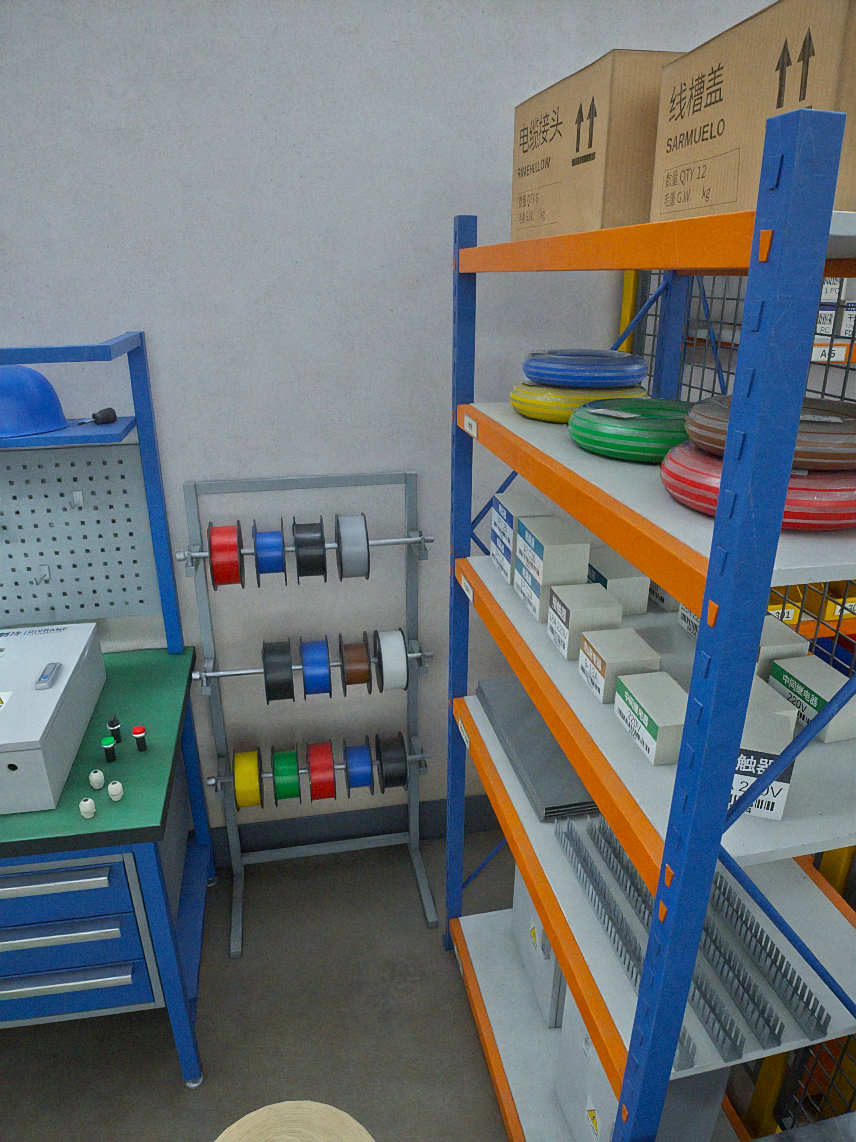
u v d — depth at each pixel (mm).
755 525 596
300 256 1786
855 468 740
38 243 1662
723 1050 933
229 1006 1911
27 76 1540
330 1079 1730
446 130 1747
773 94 672
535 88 1751
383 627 2193
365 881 2331
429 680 2291
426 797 2452
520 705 1675
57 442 1585
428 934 2138
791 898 1190
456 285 1450
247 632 2113
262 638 2129
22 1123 1609
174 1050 1792
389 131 1724
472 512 2118
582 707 1078
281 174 1713
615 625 1202
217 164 1678
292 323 1839
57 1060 1755
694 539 741
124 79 1580
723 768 686
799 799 881
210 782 2002
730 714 664
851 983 1037
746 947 1092
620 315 1996
